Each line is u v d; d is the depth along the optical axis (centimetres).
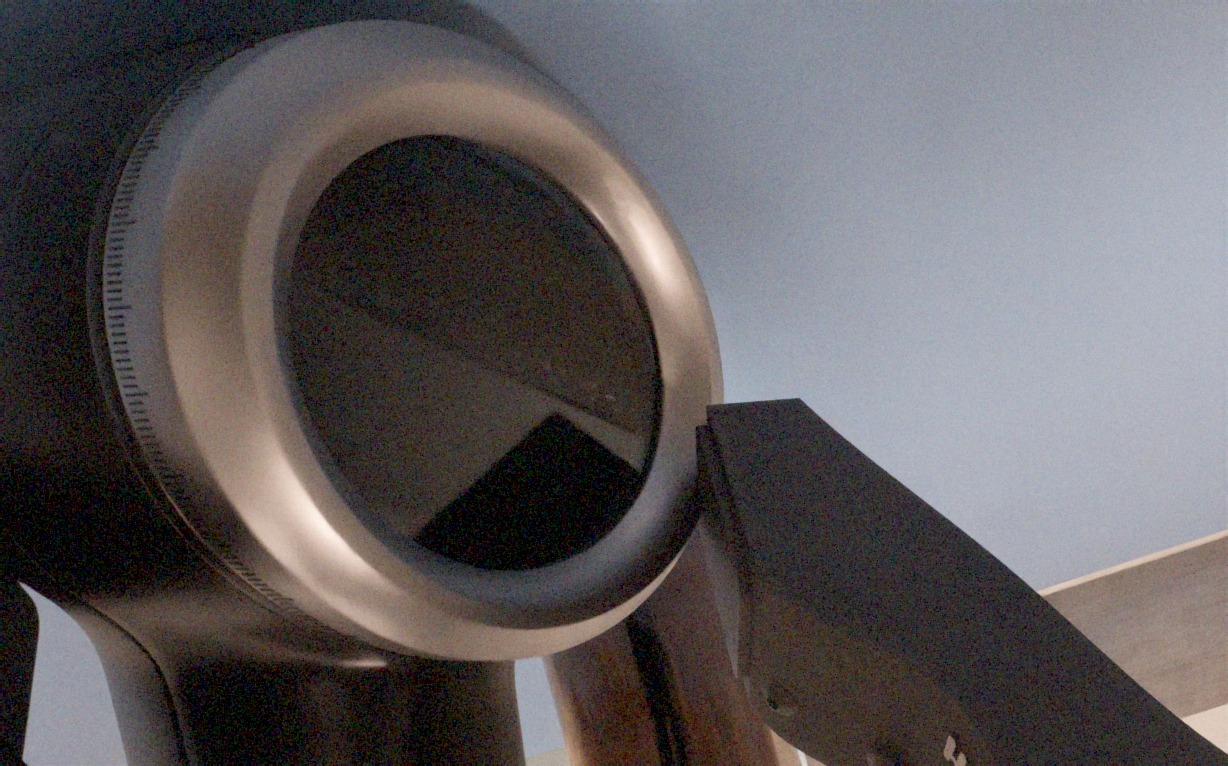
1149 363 28.1
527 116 9.0
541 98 9.0
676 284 10.5
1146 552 83.5
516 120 9.0
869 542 9.3
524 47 10.4
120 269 7.0
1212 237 20.6
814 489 9.6
